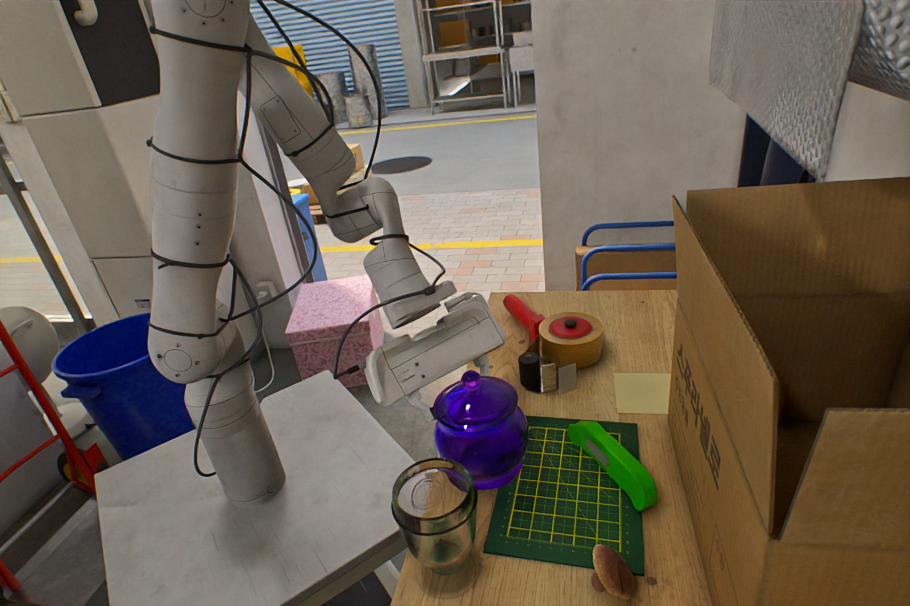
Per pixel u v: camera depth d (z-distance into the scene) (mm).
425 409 721
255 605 691
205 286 657
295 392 1091
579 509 661
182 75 539
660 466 709
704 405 553
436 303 725
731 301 405
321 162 671
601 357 936
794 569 387
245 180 2307
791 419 741
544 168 2022
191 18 515
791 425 738
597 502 667
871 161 1033
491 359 971
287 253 2555
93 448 1874
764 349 697
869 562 372
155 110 2040
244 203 2363
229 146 601
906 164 920
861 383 697
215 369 781
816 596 396
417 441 2008
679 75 1783
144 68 1991
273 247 2443
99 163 1899
